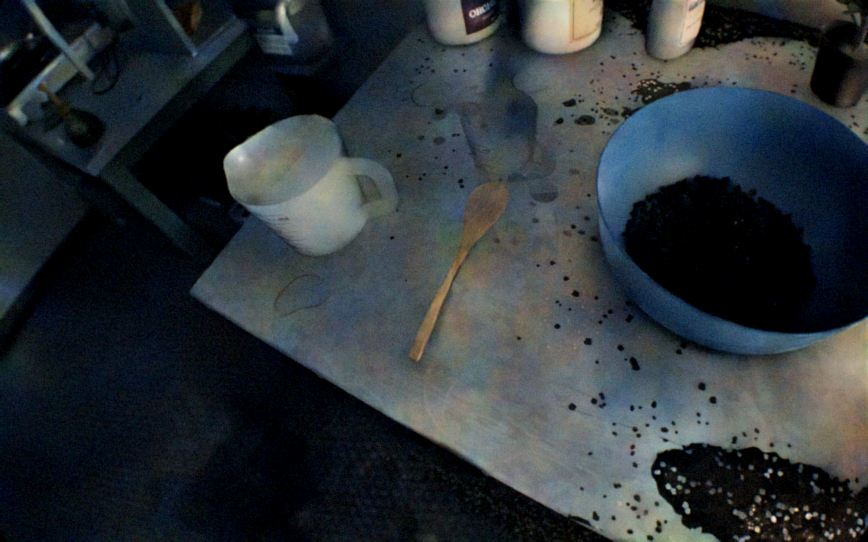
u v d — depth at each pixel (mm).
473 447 367
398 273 477
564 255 442
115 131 919
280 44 990
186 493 1319
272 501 1251
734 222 387
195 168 1700
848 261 323
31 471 1487
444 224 498
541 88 581
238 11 952
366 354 435
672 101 374
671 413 344
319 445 1311
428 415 390
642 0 631
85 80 1152
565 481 337
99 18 1043
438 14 634
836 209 342
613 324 394
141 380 1591
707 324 277
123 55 1164
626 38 599
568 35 577
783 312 331
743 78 512
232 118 1463
